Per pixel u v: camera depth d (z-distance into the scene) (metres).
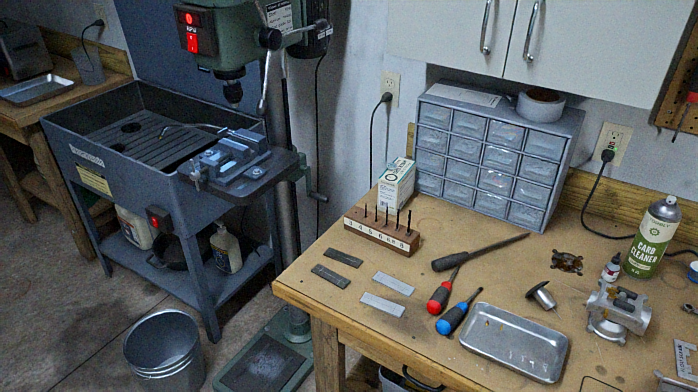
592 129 1.251
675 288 1.121
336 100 1.681
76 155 1.861
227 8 1.085
